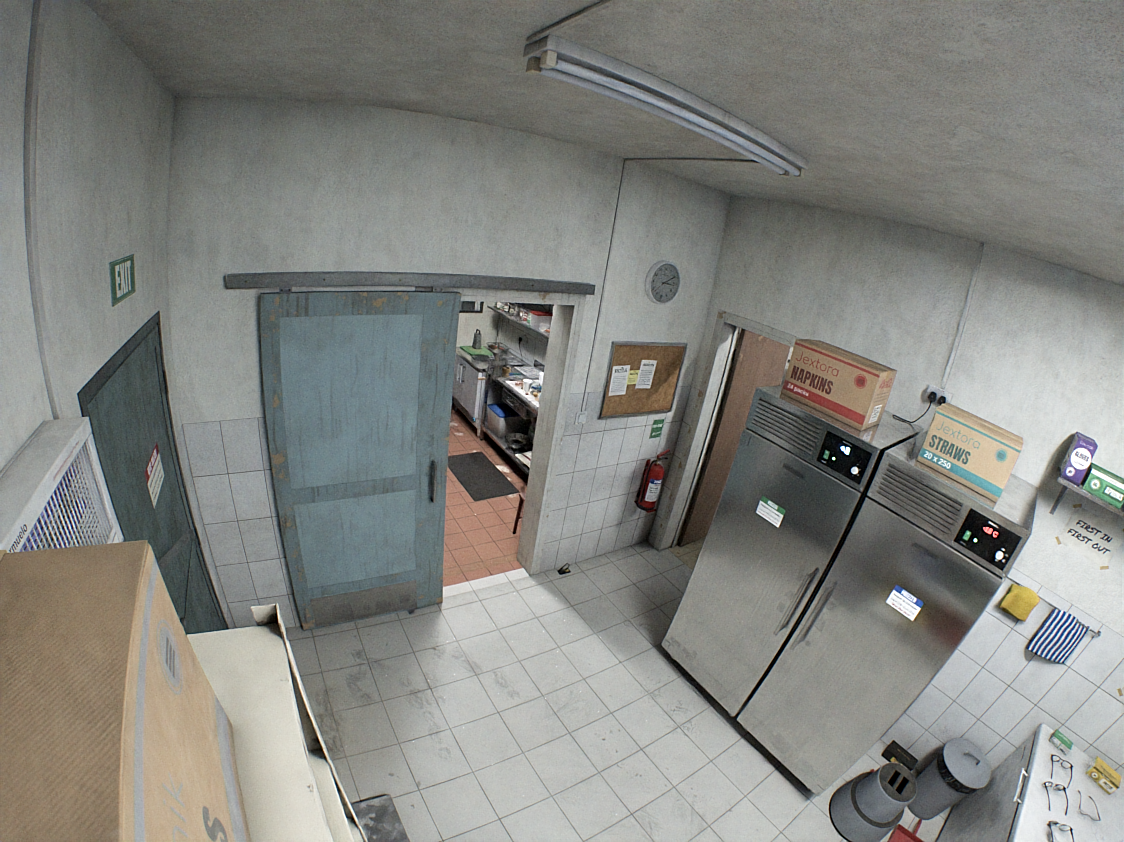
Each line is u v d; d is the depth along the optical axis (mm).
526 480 4906
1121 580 1136
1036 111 502
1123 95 320
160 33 722
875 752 2103
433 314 2303
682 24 747
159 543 1279
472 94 1543
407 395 2405
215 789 224
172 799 153
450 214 2192
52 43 428
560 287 2615
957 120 707
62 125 547
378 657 2573
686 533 4090
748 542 2259
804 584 1913
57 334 657
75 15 466
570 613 3230
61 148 566
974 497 1317
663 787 1993
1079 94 385
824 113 1011
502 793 1892
